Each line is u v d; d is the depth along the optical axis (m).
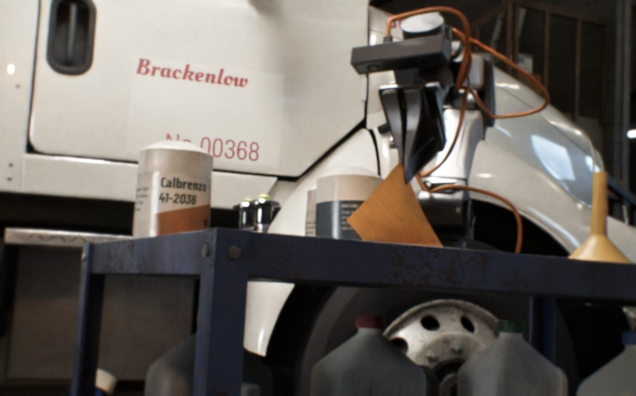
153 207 1.196
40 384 6.630
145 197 1.205
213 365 0.789
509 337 1.462
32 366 2.713
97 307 1.289
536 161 3.424
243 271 0.810
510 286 0.972
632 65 14.354
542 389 1.432
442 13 11.060
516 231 3.728
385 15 3.125
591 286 1.031
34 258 2.743
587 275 1.029
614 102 8.315
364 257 0.882
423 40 1.055
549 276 1.001
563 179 3.562
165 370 1.150
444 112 1.446
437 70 1.165
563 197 3.042
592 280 1.033
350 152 2.857
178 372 1.145
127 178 2.694
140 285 2.841
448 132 1.396
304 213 2.745
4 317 4.065
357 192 1.123
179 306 2.875
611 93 8.355
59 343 2.745
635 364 1.223
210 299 0.796
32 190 2.607
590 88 8.615
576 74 8.216
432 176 1.301
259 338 2.620
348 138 2.967
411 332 2.823
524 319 2.939
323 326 2.724
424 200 1.274
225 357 0.795
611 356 3.845
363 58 1.082
